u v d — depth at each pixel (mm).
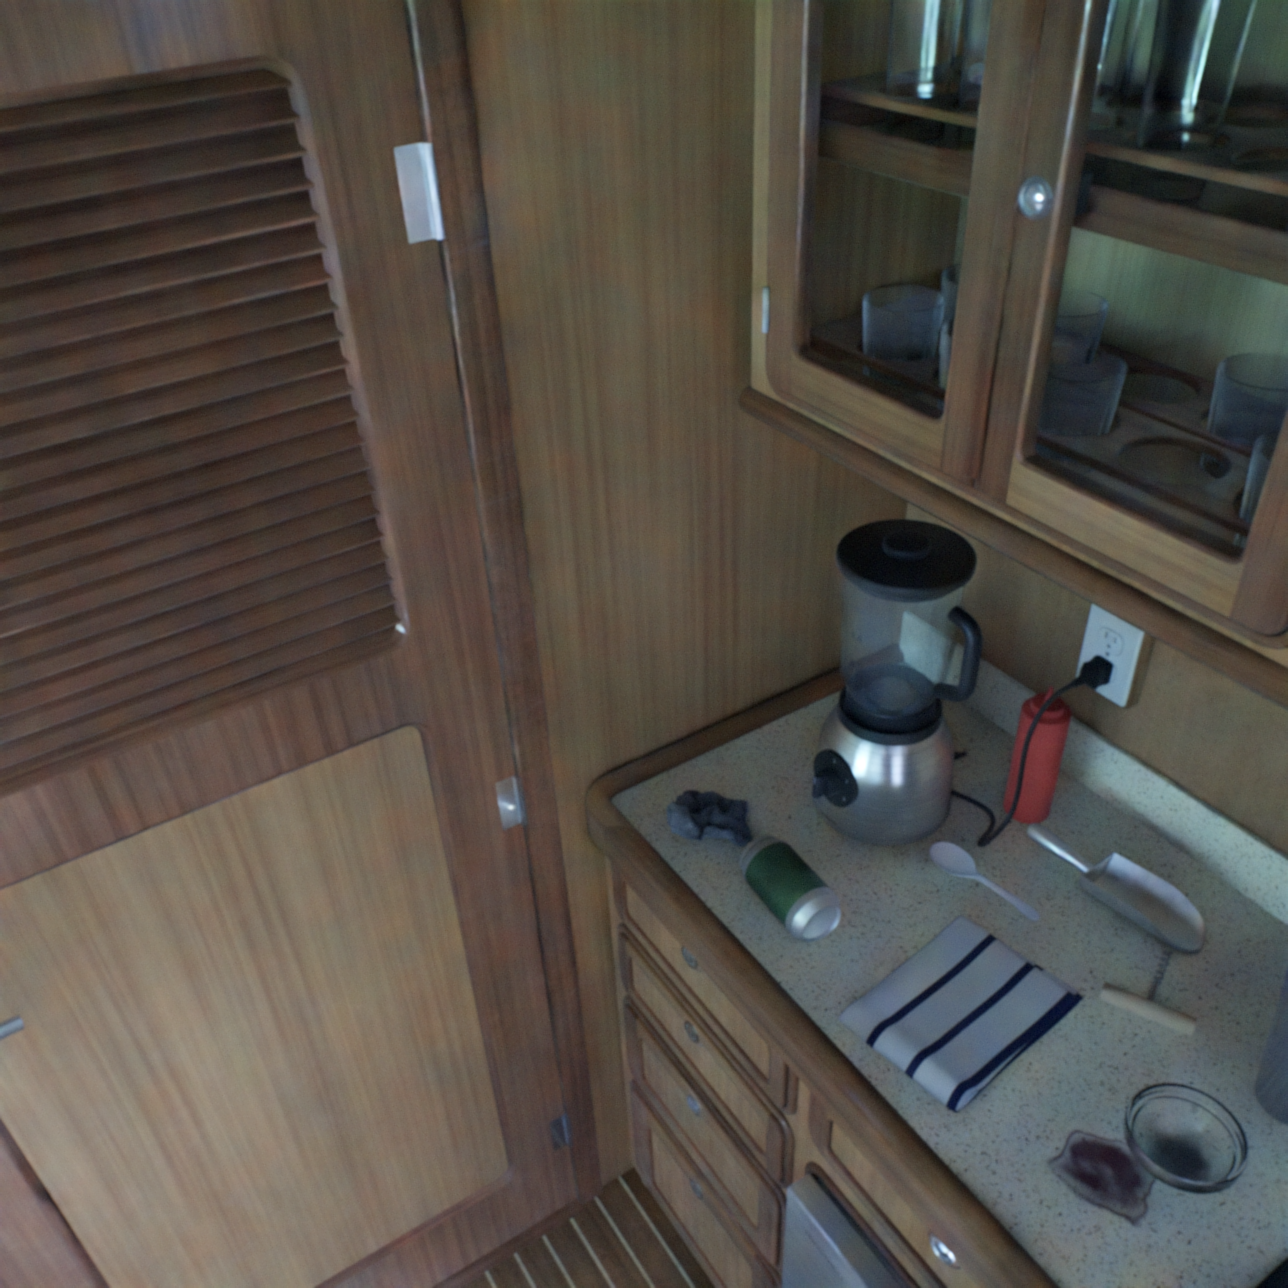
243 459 1078
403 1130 1691
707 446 1348
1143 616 929
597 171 1107
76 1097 1336
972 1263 1029
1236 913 1299
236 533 1097
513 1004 1666
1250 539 826
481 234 1066
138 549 1064
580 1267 1944
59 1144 1357
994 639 1535
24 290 919
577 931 1662
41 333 933
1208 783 1317
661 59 1087
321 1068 1533
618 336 1210
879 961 1273
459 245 1060
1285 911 1278
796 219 1118
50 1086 1308
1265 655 862
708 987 1392
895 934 1302
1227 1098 1121
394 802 1374
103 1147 1396
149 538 1070
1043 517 984
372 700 1270
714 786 1512
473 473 1198
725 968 1273
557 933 1624
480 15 982
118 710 1131
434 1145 1749
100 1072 1337
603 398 1238
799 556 1524
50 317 939
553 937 1623
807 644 1622
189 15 871
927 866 1381
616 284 1179
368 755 1319
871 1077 1160
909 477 1116
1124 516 912
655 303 1215
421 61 966
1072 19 801
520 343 1153
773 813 1466
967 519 1061
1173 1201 1044
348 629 1224
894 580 1206
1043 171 864
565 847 1559
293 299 1031
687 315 1243
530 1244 1979
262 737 1218
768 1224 1494
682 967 1443
